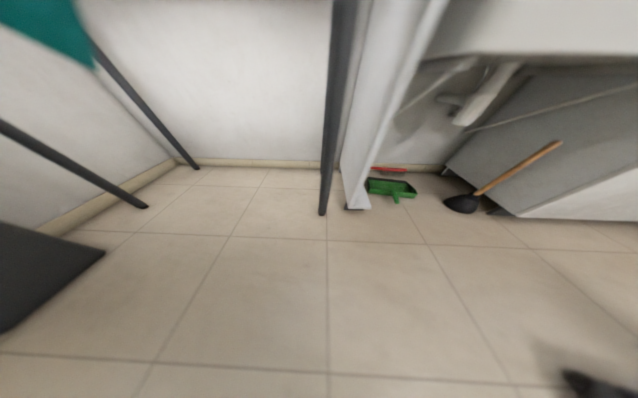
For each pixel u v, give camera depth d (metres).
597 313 0.423
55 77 0.572
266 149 0.959
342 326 0.394
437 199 0.815
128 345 0.362
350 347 0.364
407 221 0.687
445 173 0.997
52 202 0.583
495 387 0.319
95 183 0.564
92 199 0.681
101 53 0.551
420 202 0.794
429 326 0.396
